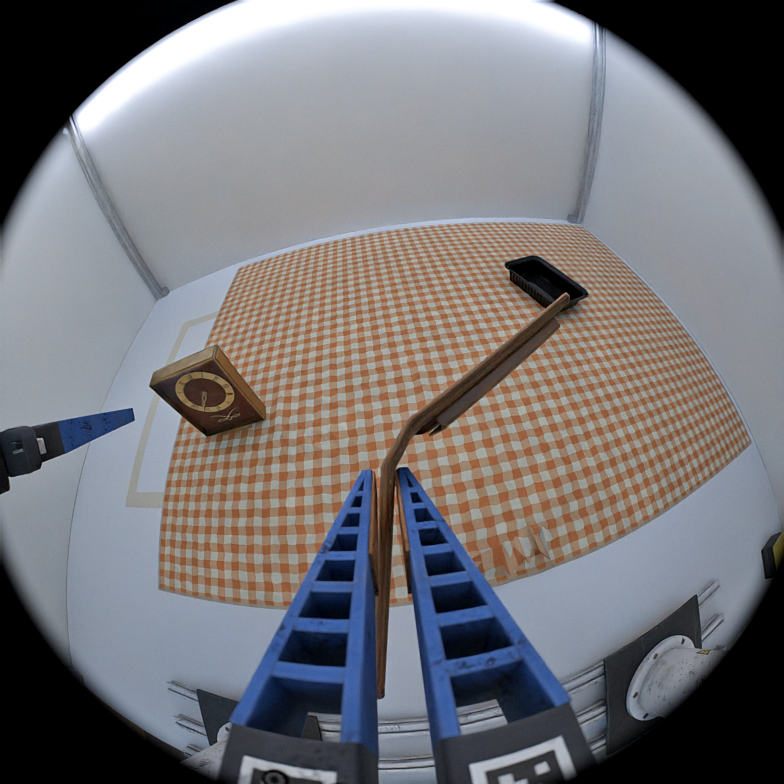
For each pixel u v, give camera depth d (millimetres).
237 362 517
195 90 304
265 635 249
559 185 666
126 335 634
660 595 198
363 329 520
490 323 496
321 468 377
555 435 362
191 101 327
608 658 161
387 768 122
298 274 673
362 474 107
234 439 417
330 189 664
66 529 305
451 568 61
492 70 371
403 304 549
